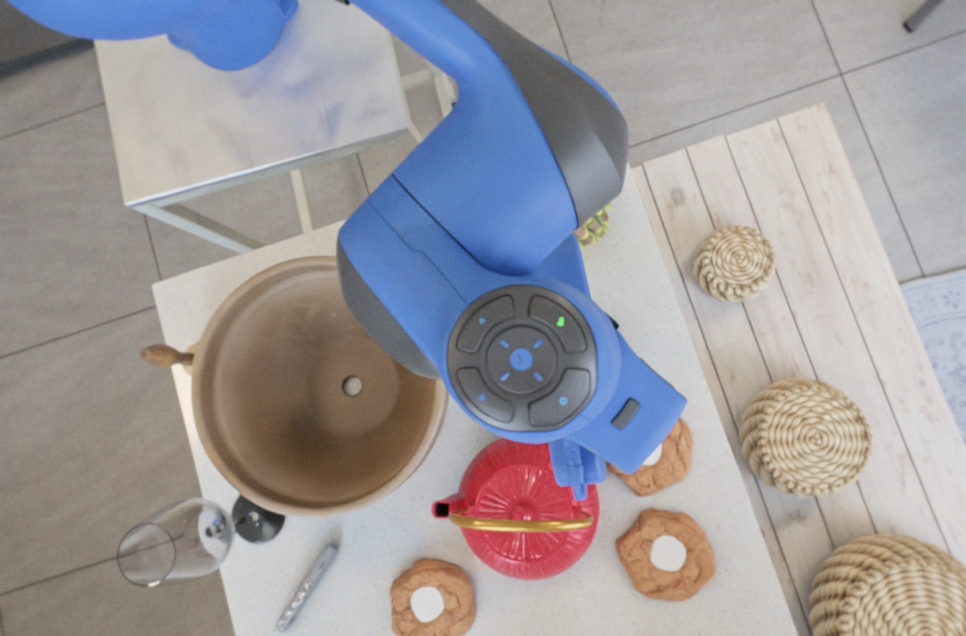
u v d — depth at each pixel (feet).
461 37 1.160
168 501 6.008
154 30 1.172
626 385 1.478
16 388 6.297
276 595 2.871
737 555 2.671
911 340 3.099
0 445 6.253
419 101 6.136
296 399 2.895
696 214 3.276
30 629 6.028
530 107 1.164
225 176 3.176
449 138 1.211
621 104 5.909
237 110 3.204
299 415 2.878
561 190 1.202
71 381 6.241
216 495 2.950
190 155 3.208
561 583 2.739
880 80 5.667
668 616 2.677
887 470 3.051
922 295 5.413
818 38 5.766
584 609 2.717
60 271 6.374
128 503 6.049
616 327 1.596
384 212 1.217
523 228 1.209
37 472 6.183
